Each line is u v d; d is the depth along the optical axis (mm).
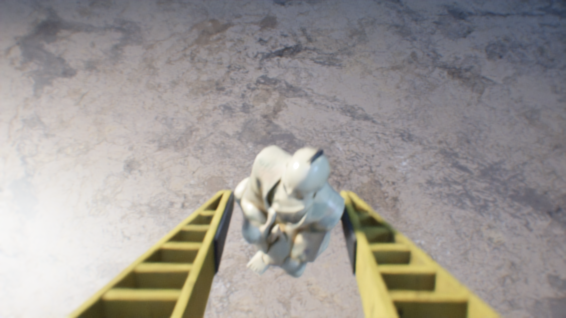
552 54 447
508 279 335
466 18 485
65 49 516
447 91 434
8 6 569
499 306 325
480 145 398
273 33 499
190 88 466
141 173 415
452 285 104
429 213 368
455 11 492
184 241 136
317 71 463
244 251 365
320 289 343
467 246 351
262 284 349
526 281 333
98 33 526
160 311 99
